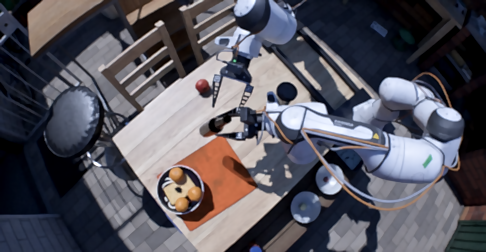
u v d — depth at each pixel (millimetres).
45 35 855
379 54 2069
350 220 1621
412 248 1552
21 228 975
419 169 398
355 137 441
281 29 508
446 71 2020
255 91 1087
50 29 865
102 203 1573
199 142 1010
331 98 1097
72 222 1507
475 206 1498
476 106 1792
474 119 1748
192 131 1024
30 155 1627
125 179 1622
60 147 884
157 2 1539
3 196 1482
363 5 2268
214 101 666
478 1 1175
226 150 1002
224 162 987
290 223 1174
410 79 2014
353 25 2154
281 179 981
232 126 1036
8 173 1554
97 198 1580
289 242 1146
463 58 1606
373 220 1623
